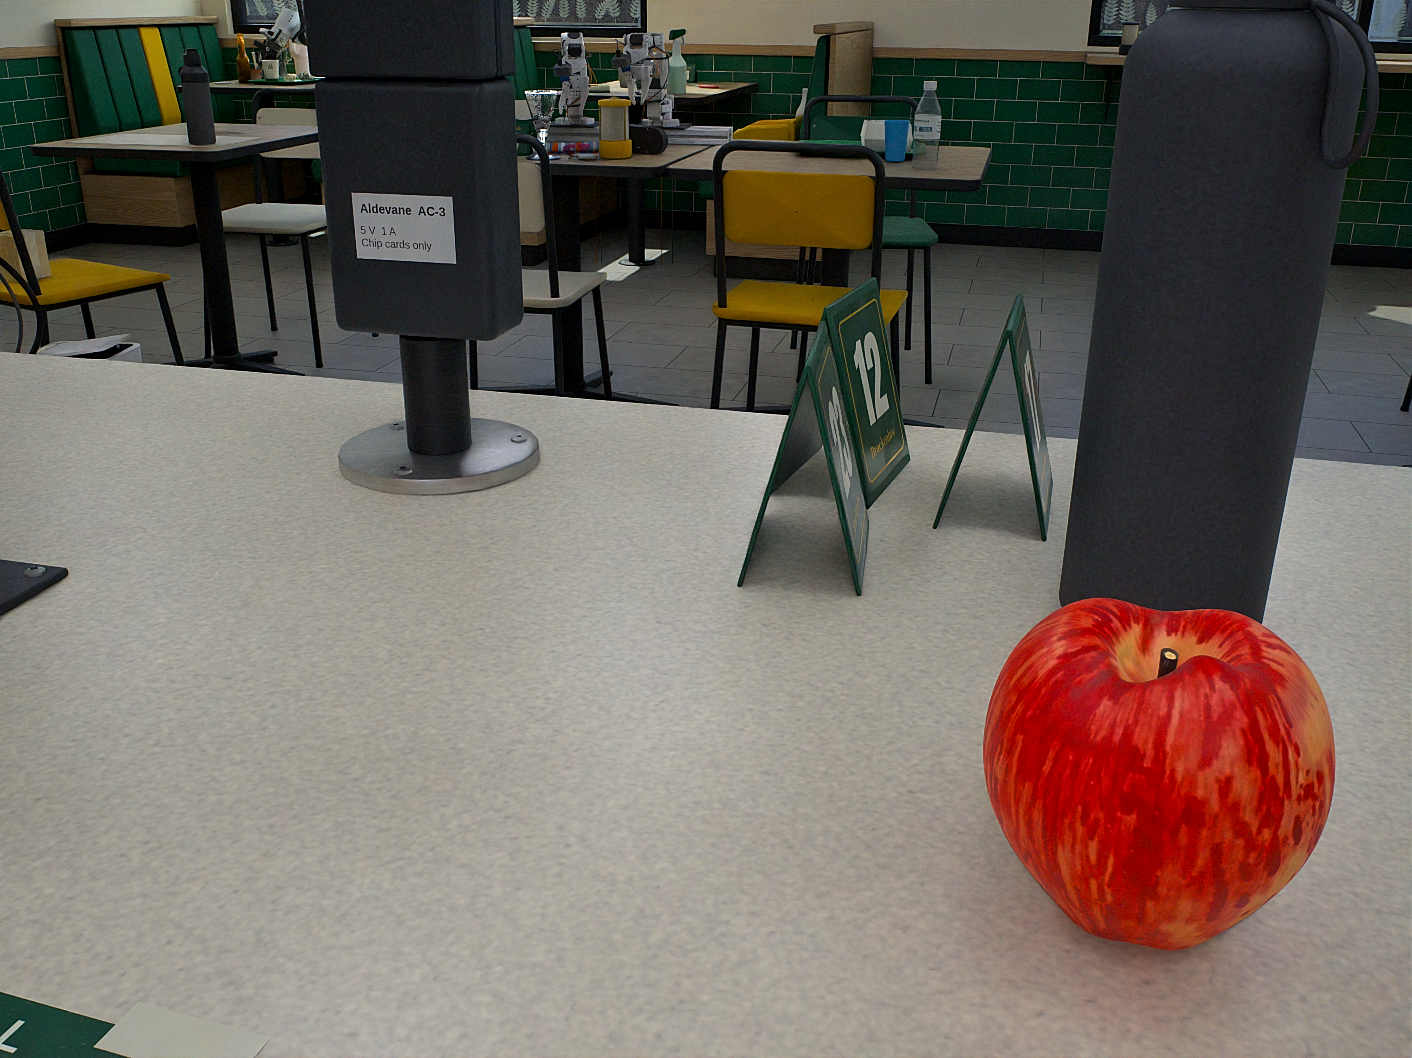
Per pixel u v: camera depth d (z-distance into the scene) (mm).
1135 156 417
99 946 318
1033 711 296
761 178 2840
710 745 408
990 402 3937
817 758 401
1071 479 638
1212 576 447
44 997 302
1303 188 398
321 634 477
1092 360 456
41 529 568
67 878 343
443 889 341
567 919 330
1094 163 6212
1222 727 270
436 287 599
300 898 337
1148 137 411
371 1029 294
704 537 565
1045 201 6331
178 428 703
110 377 796
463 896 338
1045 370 4286
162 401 749
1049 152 6244
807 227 2862
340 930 325
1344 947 321
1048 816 291
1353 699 437
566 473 640
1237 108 390
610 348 4508
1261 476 436
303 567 532
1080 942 323
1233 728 270
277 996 303
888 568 536
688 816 372
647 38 3396
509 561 540
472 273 592
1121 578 458
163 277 3366
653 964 315
